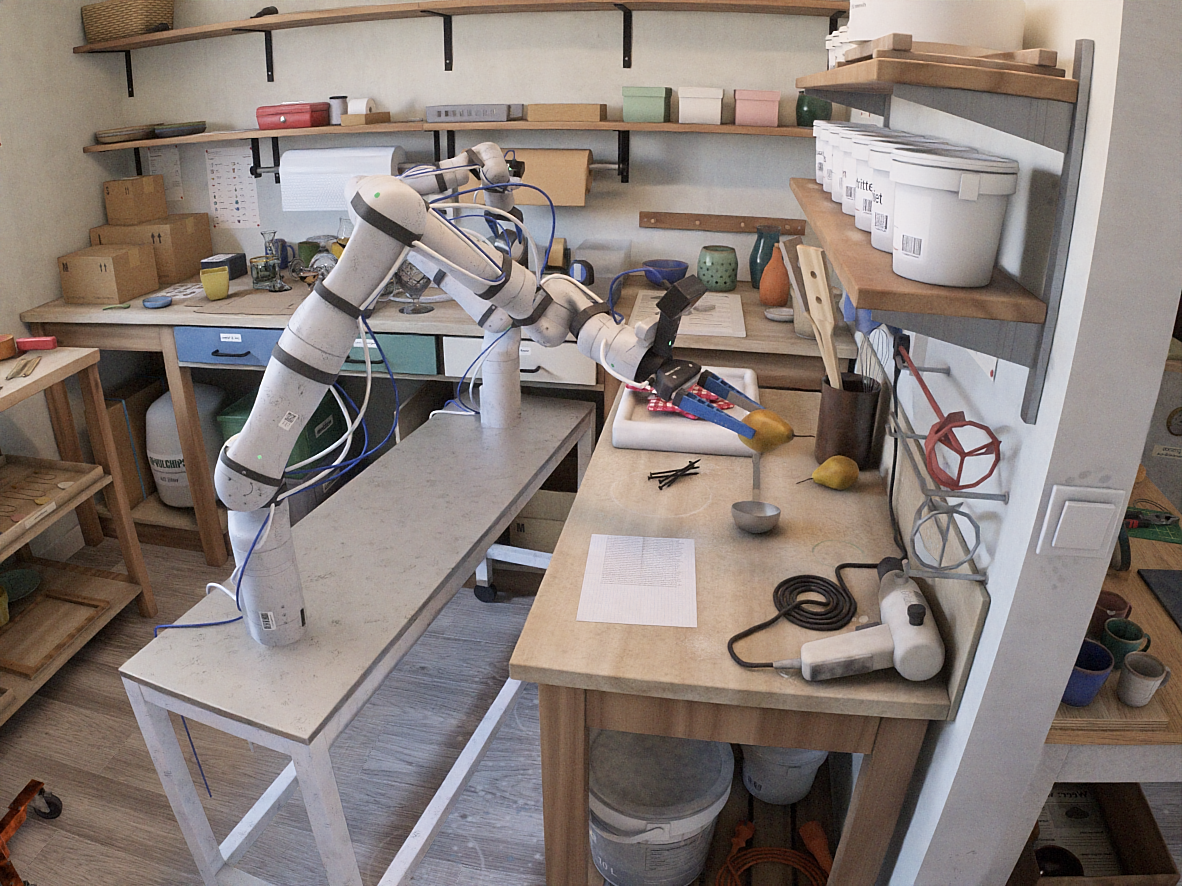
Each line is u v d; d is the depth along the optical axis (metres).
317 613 1.293
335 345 1.052
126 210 2.617
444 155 2.617
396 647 1.260
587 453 2.182
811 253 1.370
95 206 2.672
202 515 2.573
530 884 1.577
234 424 2.520
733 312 2.196
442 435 1.957
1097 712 0.942
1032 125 0.690
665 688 1.012
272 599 1.177
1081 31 0.667
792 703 0.989
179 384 2.383
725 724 1.064
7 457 2.197
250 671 1.152
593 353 1.204
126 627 2.323
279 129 2.430
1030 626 0.828
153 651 1.180
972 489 0.998
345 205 2.524
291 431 1.082
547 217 2.644
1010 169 0.734
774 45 2.306
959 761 0.920
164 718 1.193
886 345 1.625
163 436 2.623
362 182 1.040
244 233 2.850
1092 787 1.490
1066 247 0.720
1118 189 0.639
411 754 1.915
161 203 2.719
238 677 1.138
